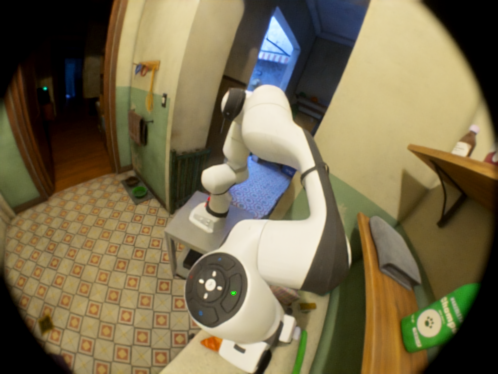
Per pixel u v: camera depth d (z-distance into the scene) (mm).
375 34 252
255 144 258
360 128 432
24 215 625
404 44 208
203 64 899
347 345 273
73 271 674
